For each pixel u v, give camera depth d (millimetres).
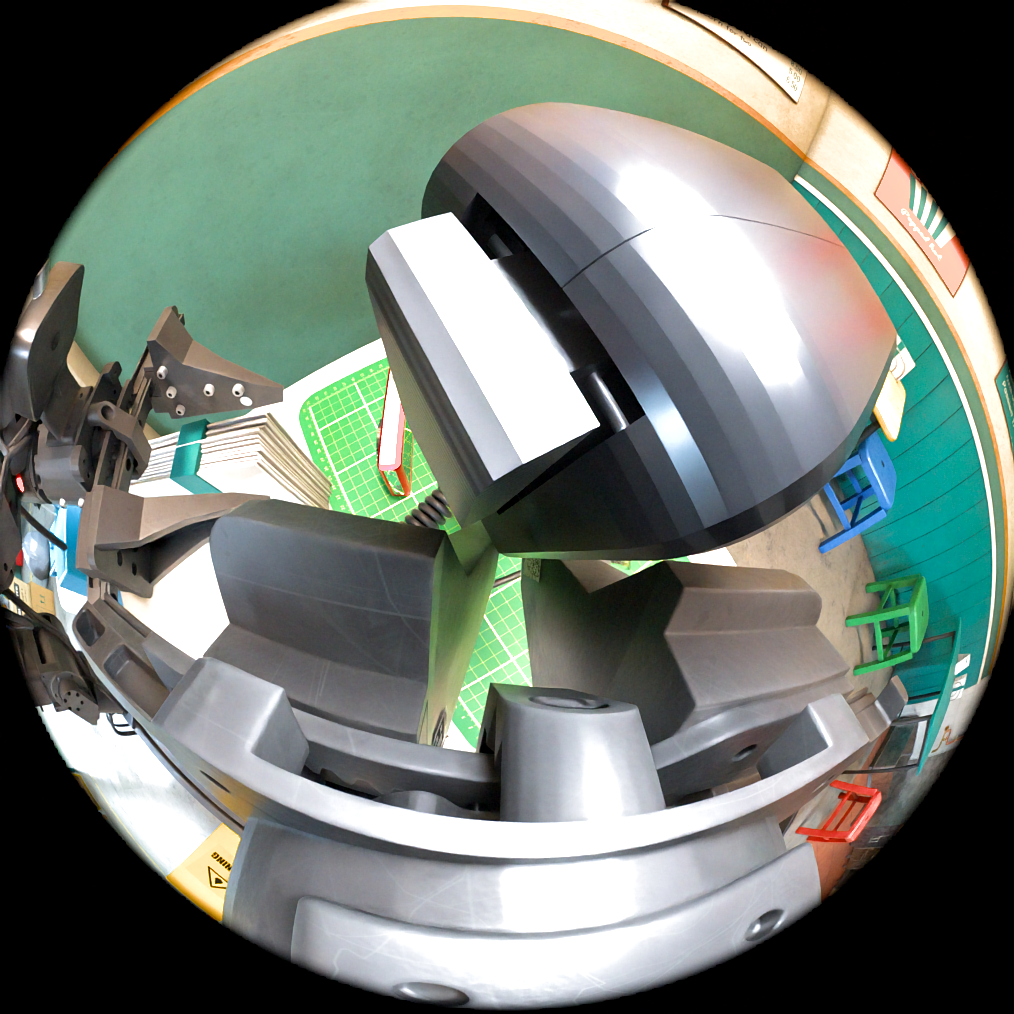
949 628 486
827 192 539
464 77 252
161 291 298
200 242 289
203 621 227
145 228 171
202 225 265
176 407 127
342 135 283
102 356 262
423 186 461
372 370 328
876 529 1099
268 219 350
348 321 666
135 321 290
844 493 1270
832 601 1071
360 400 315
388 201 457
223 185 231
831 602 1068
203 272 342
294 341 619
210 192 224
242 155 205
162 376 102
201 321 417
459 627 58
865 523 881
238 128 148
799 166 555
